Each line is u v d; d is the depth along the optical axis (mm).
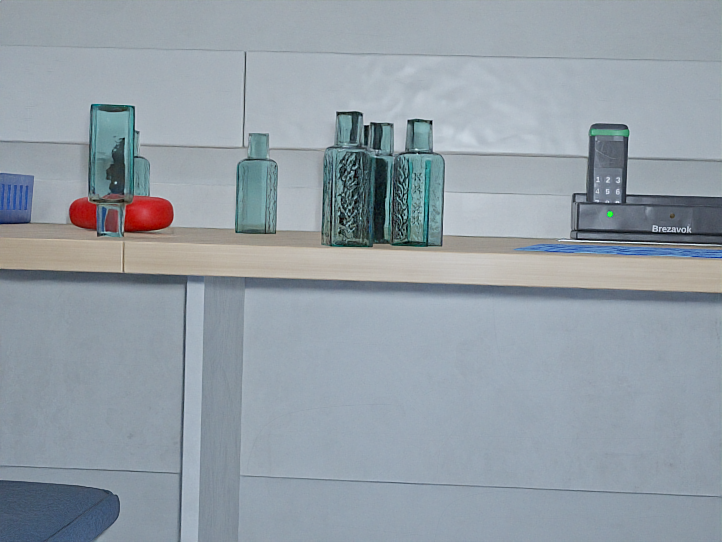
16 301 1844
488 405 1806
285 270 1173
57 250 1186
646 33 1831
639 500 1858
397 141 1812
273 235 1563
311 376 1821
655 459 1794
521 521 1870
